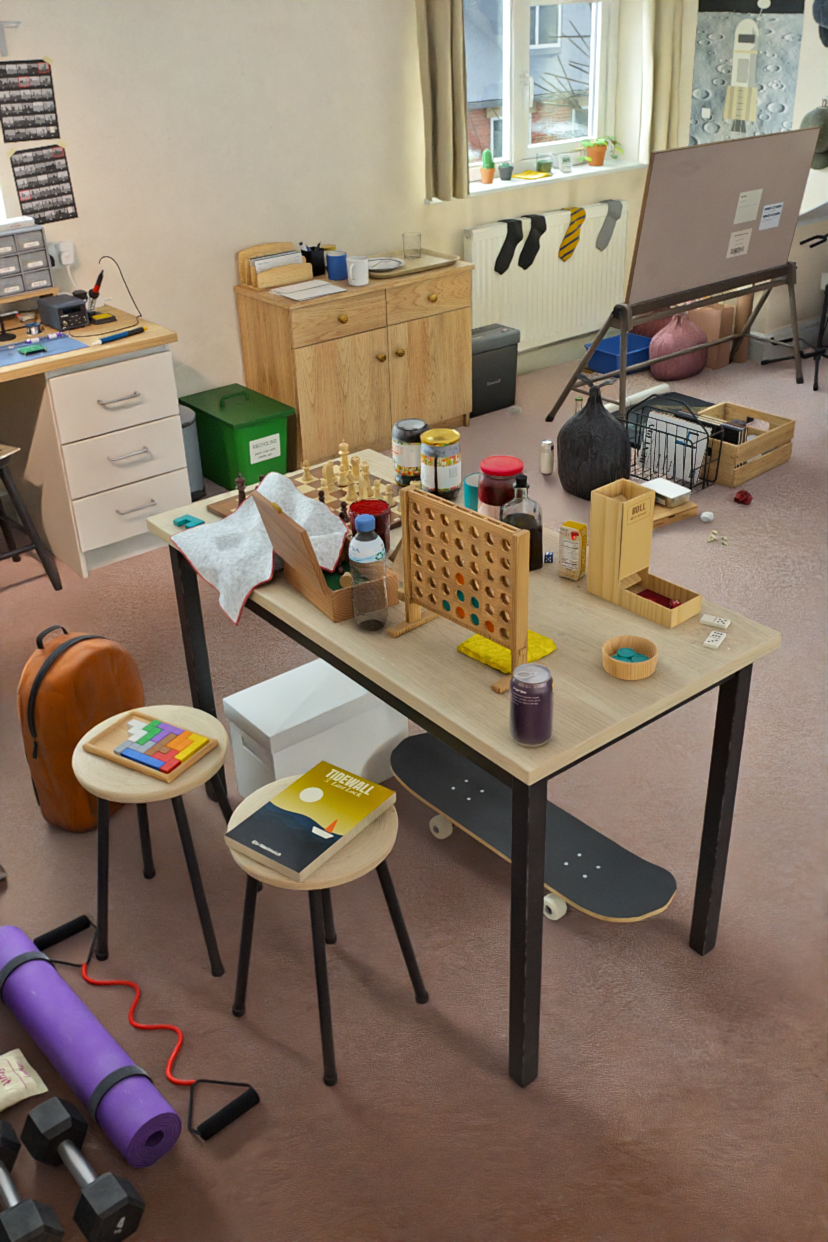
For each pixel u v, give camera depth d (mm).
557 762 1733
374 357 4613
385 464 2742
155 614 3707
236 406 4443
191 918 2516
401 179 4861
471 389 5003
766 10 5118
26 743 2679
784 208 5007
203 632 2644
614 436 4263
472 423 5135
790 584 3755
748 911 2484
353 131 4632
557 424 5094
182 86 4129
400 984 2337
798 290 5758
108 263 4206
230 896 2573
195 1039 2229
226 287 4542
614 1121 2044
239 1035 2235
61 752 2637
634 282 4628
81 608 3757
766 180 4828
